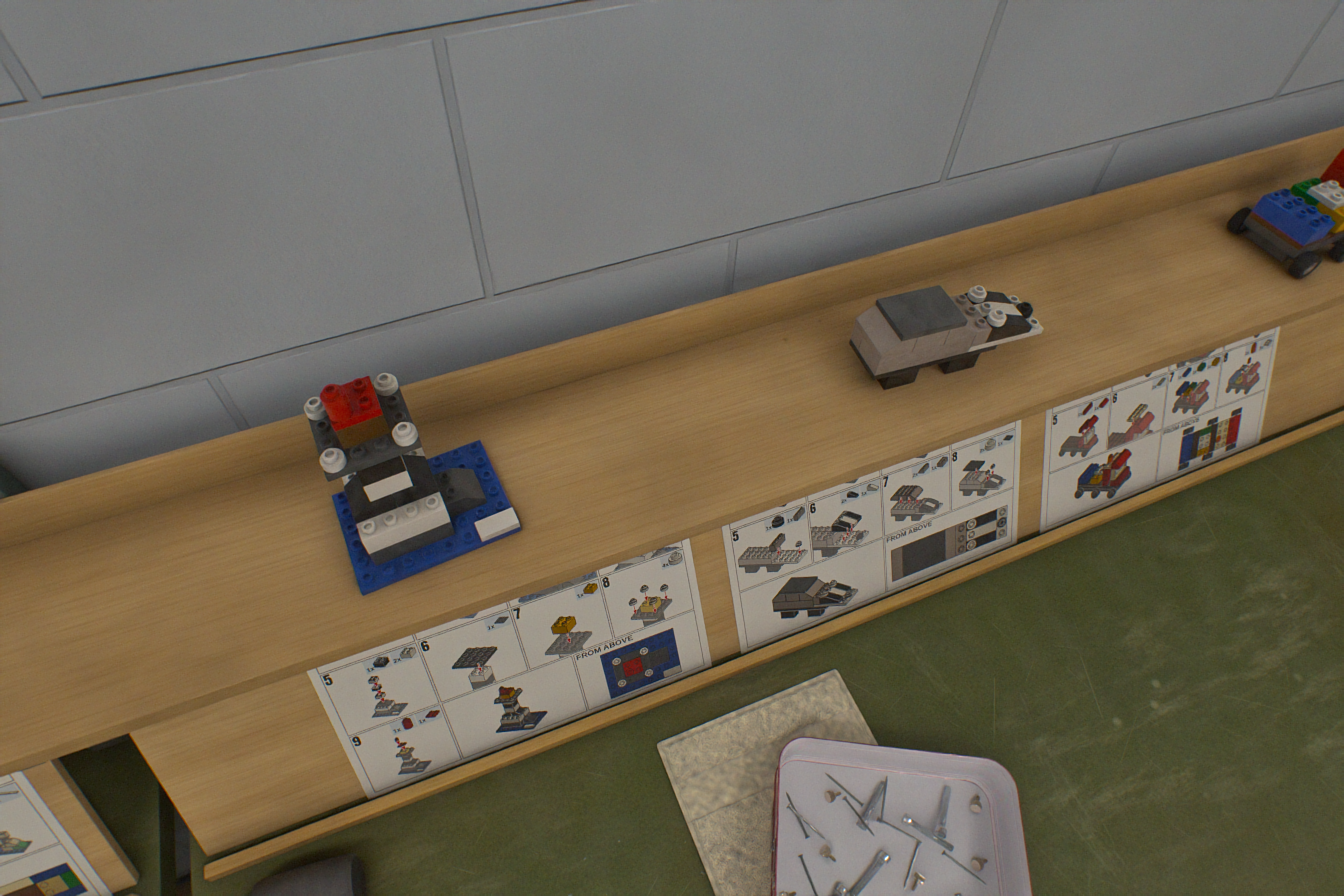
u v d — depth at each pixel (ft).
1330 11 2.616
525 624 2.807
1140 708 3.082
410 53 1.600
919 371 2.417
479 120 1.767
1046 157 2.620
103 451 2.042
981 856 2.737
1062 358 2.457
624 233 2.175
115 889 2.635
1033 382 2.394
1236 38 2.536
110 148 1.513
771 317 2.510
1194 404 3.620
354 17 1.509
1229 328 2.548
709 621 3.092
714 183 2.164
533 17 1.641
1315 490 3.729
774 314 2.504
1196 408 3.635
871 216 2.509
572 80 1.781
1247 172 2.957
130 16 1.367
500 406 2.316
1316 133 3.160
